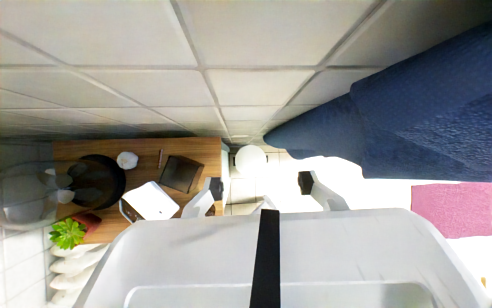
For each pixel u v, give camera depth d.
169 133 0.504
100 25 0.088
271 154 1.298
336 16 0.088
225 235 0.096
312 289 0.075
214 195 0.143
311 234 0.092
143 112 0.260
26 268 0.574
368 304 0.069
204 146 0.473
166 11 0.081
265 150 1.294
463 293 0.067
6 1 0.073
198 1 0.076
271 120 0.358
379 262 0.078
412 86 0.082
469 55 0.063
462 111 0.072
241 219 0.104
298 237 0.091
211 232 0.099
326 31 0.098
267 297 0.065
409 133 0.098
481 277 1.008
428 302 0.068
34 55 0.111
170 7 0.079
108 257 0.091
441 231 1.392
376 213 0.097
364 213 0.098
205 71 0.140
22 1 0.074
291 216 0.102
